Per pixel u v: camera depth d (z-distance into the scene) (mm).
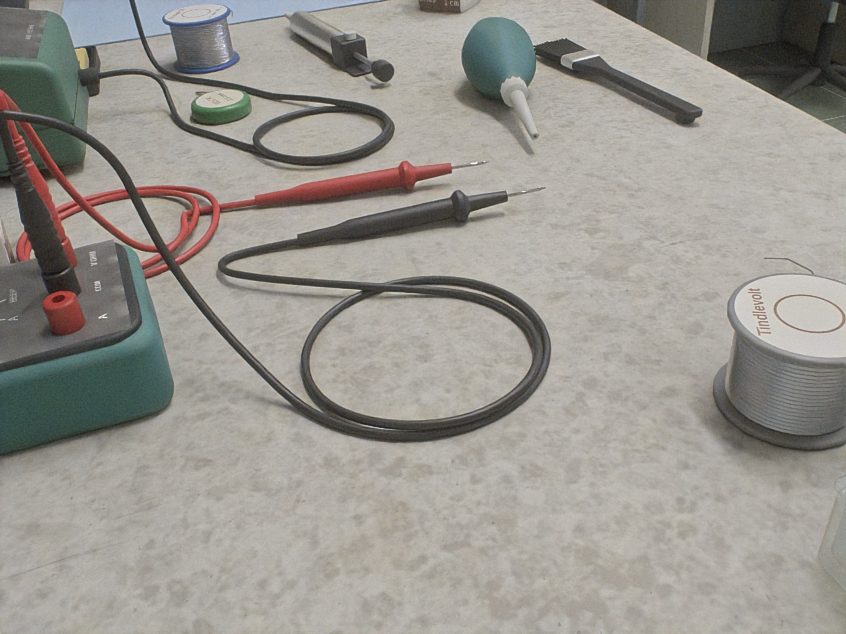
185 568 267
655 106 545
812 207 425
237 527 279
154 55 707
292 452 306
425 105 574
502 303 368
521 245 414
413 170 463
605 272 389
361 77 628
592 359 338
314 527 277
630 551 260
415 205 430
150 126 577
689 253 398
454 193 430
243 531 278
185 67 665
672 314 359
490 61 542
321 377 341
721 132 505
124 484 299
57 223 336
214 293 398
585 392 322
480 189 466
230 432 318
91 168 526
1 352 301
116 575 266
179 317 383
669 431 302
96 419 318
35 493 298
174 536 278
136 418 325
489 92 554
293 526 278
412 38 697
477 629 242
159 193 483
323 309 381
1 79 475
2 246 410
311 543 272
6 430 307
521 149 505
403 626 244
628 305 367
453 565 261
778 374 281
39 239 310
